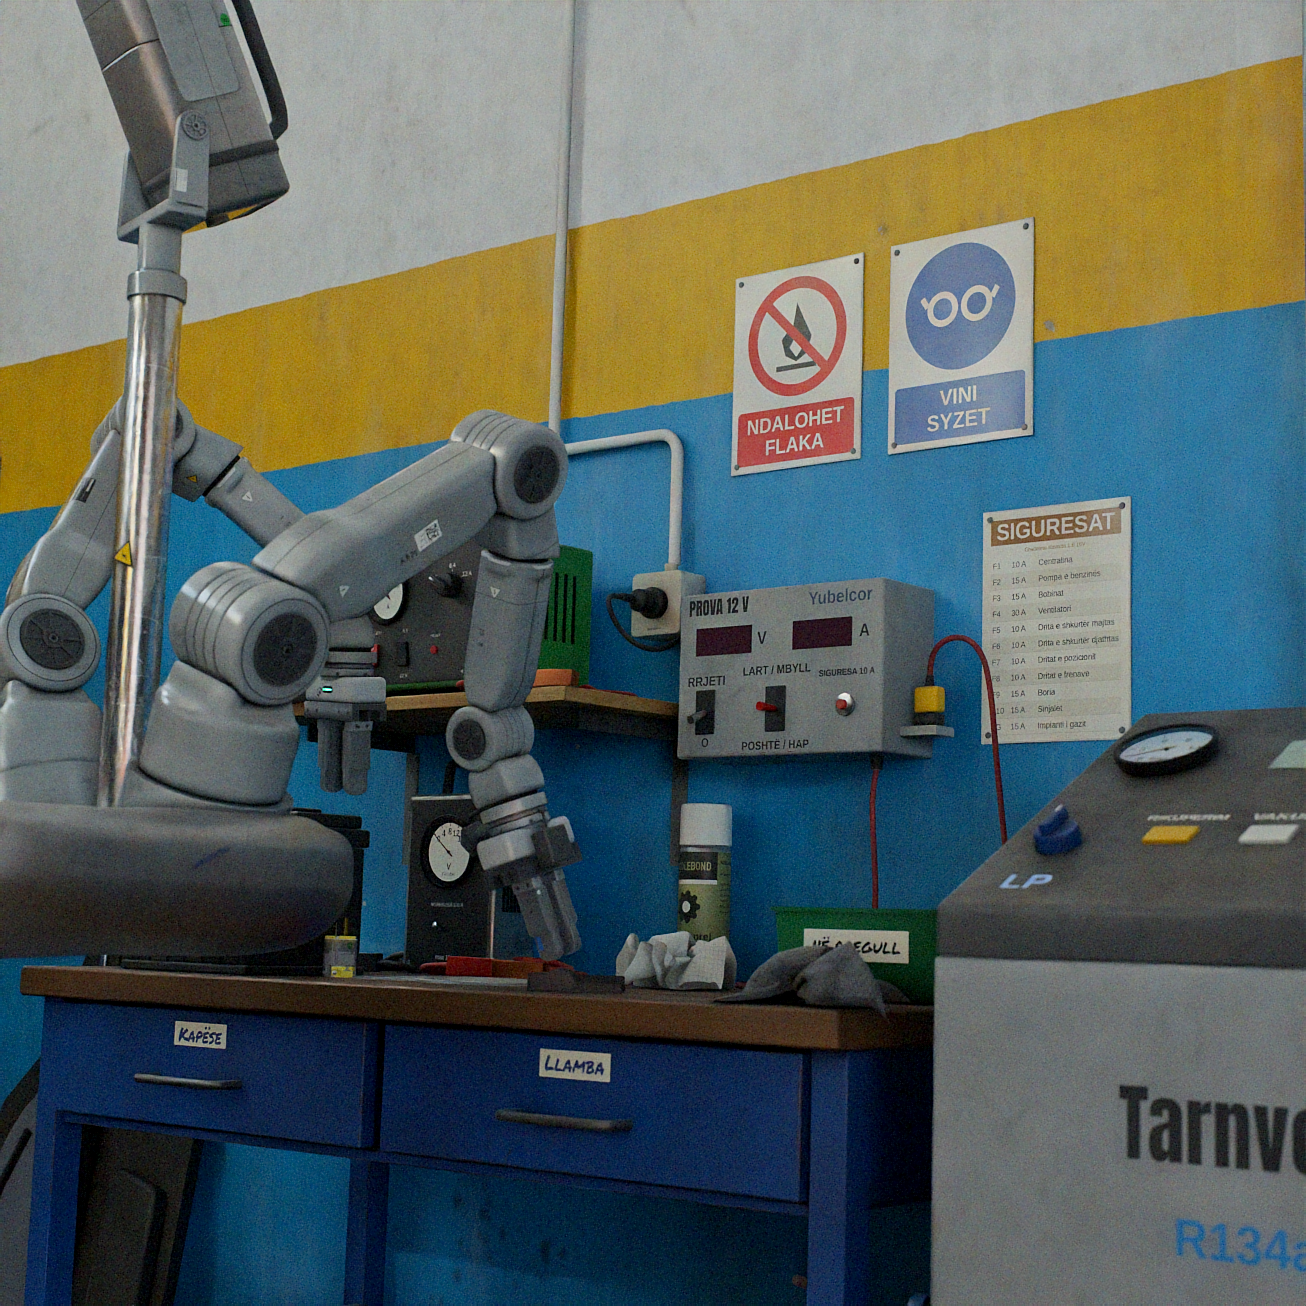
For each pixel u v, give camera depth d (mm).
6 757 2141
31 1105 3460
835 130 2771
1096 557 2454
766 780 2712
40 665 2189
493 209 3150
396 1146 2228
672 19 2974
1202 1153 1614
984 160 2621
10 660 2175
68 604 2237
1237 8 2432
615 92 3025
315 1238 3117
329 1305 3083
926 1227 2488
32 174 3920
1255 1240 1580
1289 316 2346
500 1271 2888
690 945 2450
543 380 3043
